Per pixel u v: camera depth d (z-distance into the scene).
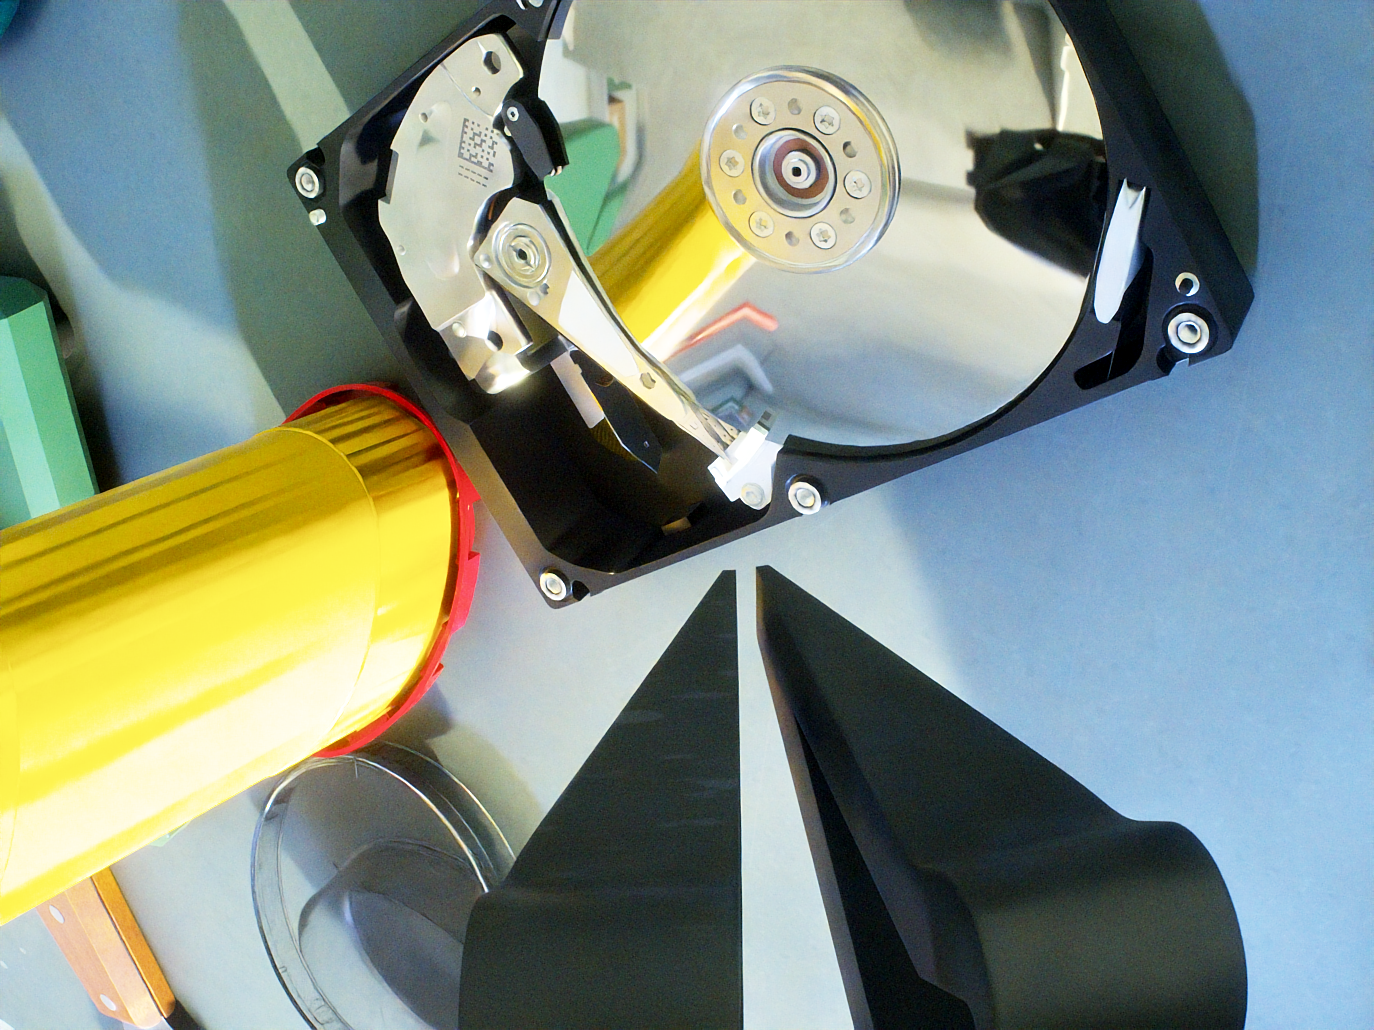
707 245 0.237
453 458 0.309
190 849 0.473
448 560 0.315
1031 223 0.207
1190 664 0.252
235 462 0.269
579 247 0.250
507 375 0.274
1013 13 0.194
